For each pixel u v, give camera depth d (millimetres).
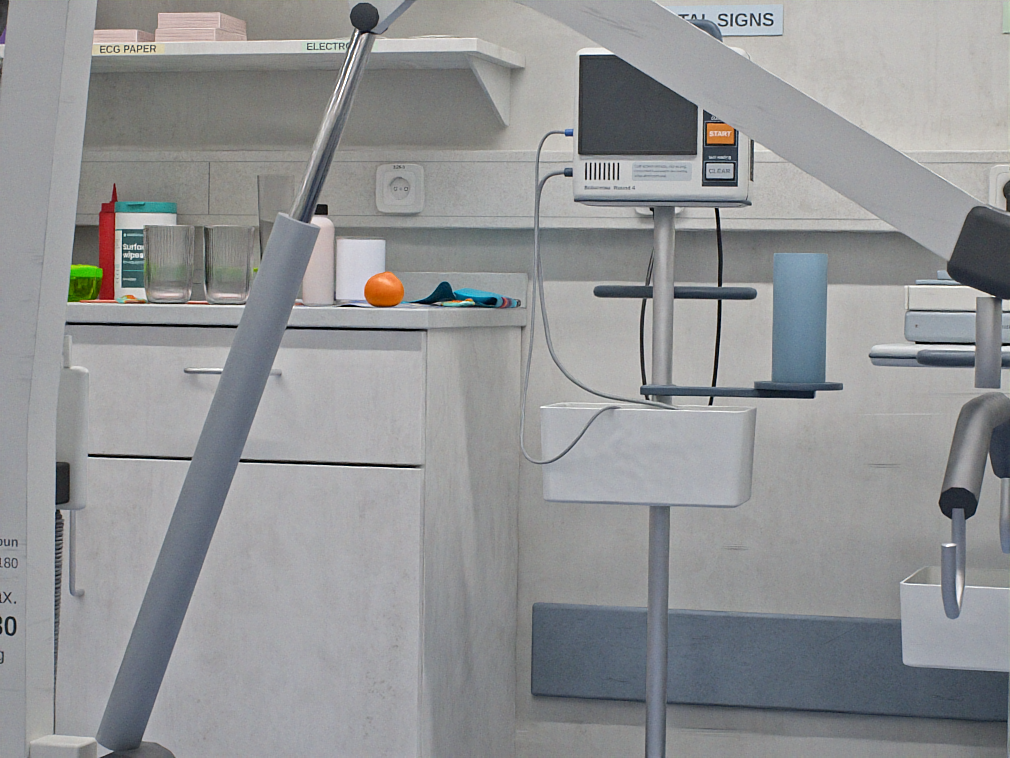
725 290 3940
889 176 2153
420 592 3849
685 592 4306
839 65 4212
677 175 3798
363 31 2287
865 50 4200
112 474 3970
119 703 2358
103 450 3973
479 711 4170
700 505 3697
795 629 4234
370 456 3857
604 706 4349
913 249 4189
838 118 2163
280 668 3905
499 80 4292
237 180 4432
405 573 3848
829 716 4247
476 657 4145
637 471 3712
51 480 2415
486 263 4382
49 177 2350
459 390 4016
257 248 4492
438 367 3905
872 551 4221
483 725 4195
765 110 2179
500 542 4269
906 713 4190
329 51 4130
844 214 4155
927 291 3685
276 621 3905
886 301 4203
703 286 3934
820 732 4252
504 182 4305
